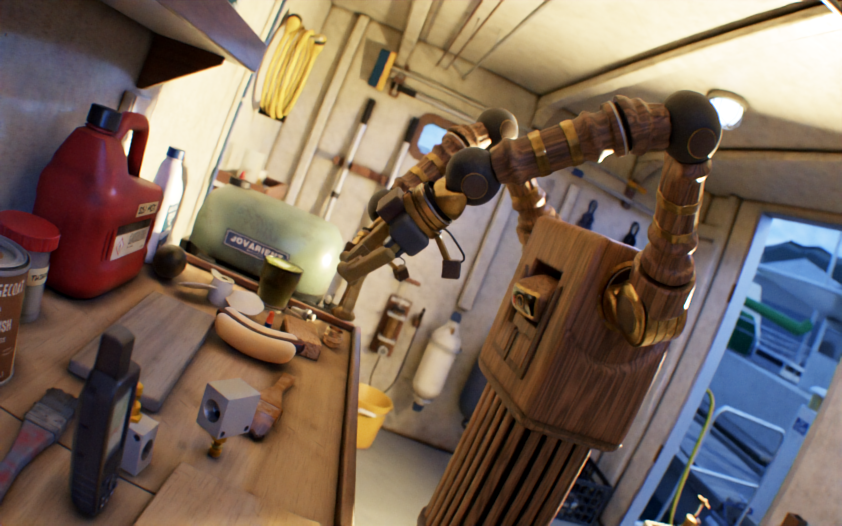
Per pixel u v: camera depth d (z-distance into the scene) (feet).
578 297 3.103
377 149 9.552
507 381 3.540
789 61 3.698
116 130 2.434
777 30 3.228
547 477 3.417
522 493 3.414
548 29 6.195
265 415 2.226
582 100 7.865
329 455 2.228
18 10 1.775
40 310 2.146
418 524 4.061
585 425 3.226
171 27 2.661
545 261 3.640
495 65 8.931
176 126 4.472
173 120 4.341
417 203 2.375
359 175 9.604
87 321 2.302
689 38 4.490
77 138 2.318
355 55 9.275
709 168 2.206
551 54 7.062
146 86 3.345
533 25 6.296
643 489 8.933
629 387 3.221
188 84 4.332
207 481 1.626
